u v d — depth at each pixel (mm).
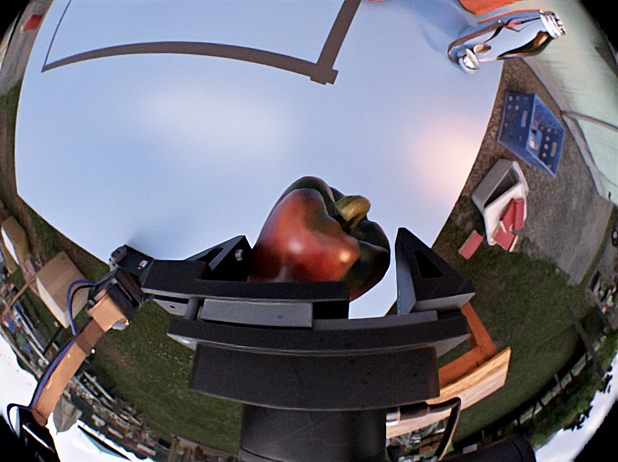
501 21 122
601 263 1400
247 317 73
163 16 228
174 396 2664
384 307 476
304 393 55
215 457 7937
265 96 309
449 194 362
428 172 348
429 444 1398
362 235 135
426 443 1437
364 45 267
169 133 331
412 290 97
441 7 210
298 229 103
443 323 59
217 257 107
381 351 60
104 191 377
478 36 189
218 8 235
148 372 2335
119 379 2943
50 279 1161
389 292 457
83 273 1559
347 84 297
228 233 409
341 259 103
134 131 325
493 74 253
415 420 974
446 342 58
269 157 349
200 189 374
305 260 103
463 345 1775
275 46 273
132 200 385
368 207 97
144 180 367
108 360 2510
